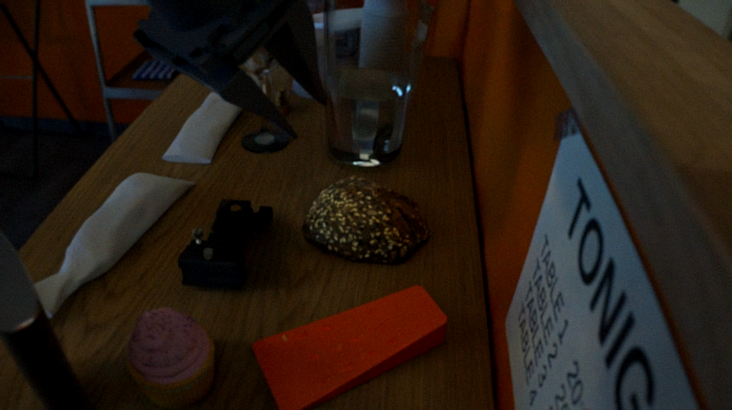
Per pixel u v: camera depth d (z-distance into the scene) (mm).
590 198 235
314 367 364
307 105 719
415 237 483
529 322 313
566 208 269
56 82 2242
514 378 329
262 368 367
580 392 216
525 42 401
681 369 140
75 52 2145
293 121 679
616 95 189
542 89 341
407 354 379
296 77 368
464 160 626
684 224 132
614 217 205
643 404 159
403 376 375
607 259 208
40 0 1895
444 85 805
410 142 652
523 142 384
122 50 2127
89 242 432
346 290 443
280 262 465
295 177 575
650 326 163
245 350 384
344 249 463
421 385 369
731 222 123
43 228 476
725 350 106
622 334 184
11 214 1863
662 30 276
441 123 700
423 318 390
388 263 468
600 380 197
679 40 263
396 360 375
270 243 484
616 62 216
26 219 1847
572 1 305
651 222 152
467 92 750
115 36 2090
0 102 2329
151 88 1721
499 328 397
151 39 327
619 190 179
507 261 398
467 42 800
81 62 2173
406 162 614
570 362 234
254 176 572
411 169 602
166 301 416
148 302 414
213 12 294
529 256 332
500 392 365
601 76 206
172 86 753
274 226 505
